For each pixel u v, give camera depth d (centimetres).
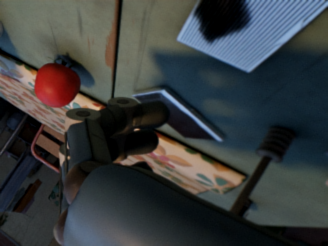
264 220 47.9
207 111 28.8
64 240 16.0
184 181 55.0
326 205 30.3
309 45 15.8
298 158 26.2
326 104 18.6
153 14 21.4
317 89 18.1
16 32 40.8
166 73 27.2
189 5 18.7
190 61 23.6
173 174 55.3
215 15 17.4
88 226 13.2
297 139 23.9
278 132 23.9
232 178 36.9
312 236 241.4
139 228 11.0
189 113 30.1
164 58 25.4
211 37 19.1
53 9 29.3
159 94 30.3
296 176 29.1
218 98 25.7
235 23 17.0
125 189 12.1
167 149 40.7
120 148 25.0
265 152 23.8
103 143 17.4
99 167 14.0
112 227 11.9
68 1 26.5
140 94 33.0
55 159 618.2
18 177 383.7
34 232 592.7
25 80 52.8
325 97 18.2
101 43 29.5
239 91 23.2
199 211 10.4
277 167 30.0
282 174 30.6
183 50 22.9
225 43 18.8
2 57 52.6
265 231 9.5
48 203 599.3
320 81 17.4
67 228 15.4
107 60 31.9
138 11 22.1
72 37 32.2
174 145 39.7
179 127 34.5
